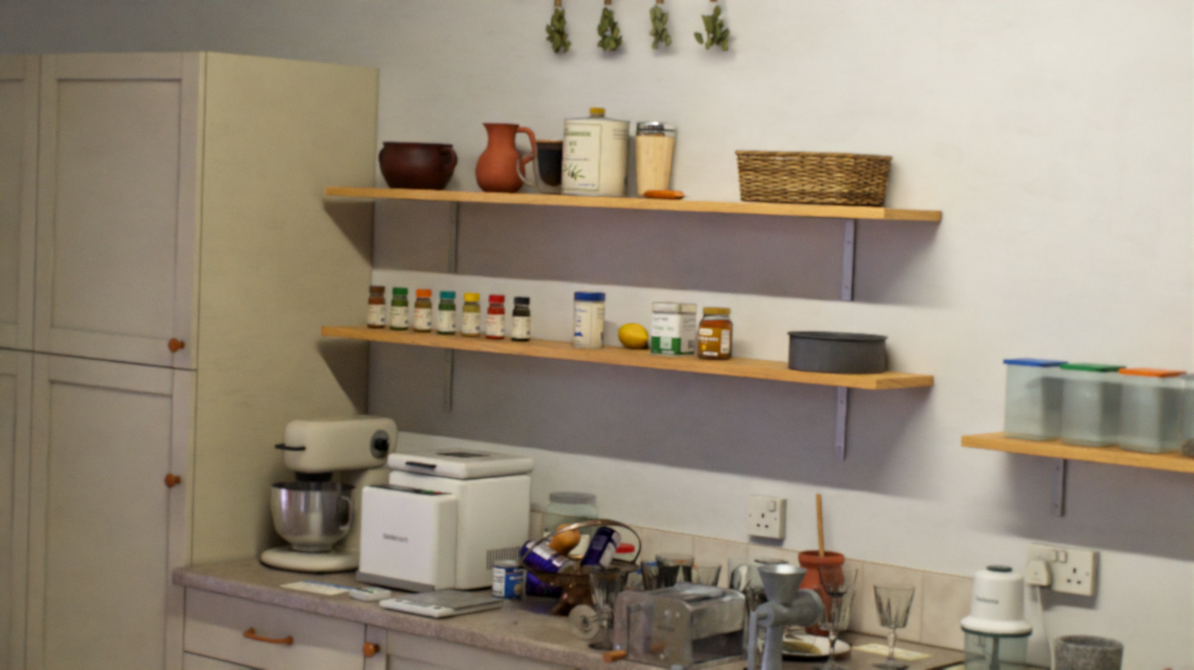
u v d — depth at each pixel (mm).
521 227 5575
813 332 4963
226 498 5572
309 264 5728
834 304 5007
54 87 5771
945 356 4834
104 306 5675
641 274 5344
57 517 5808
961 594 4810
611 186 5218
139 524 5606
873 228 4941
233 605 5384
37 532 5848
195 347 5471
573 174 5224
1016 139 4719
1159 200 4522
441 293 5552
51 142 5782
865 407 4962
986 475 4778
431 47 5752
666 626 4524
